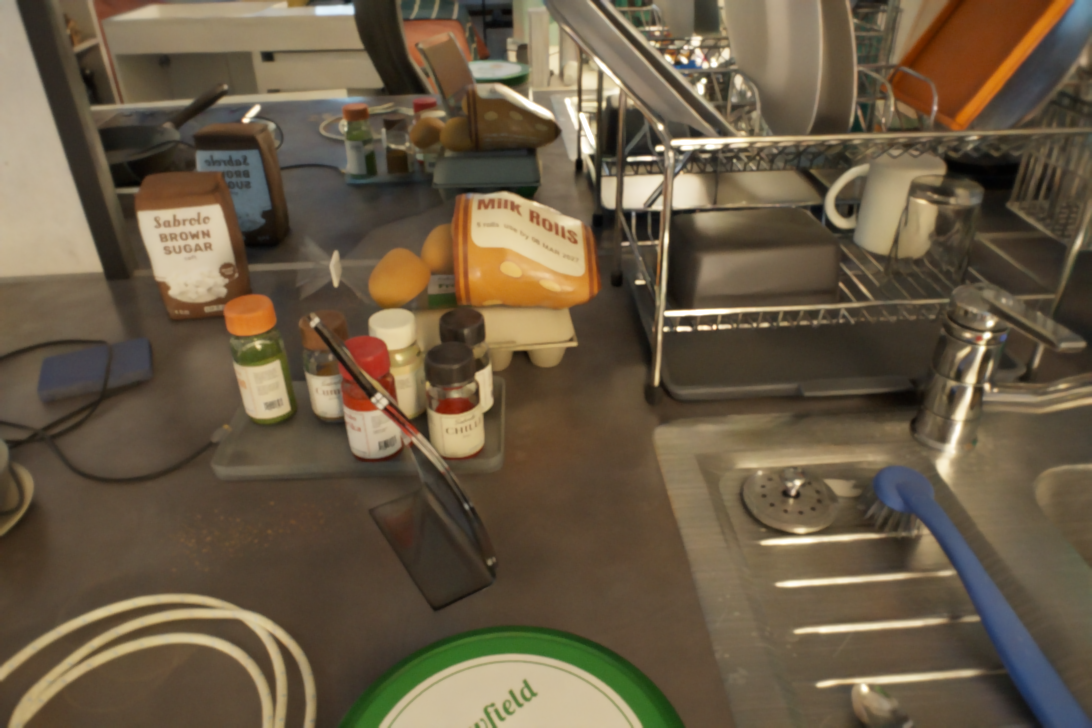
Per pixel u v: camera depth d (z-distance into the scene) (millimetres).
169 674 484
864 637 504
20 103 867
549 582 541
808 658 492
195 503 616
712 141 594
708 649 492
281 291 926
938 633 505
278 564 560
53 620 520
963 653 491
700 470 634
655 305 668
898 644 499
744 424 685
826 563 558
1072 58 623
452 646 404
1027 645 464
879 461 652
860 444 658
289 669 486
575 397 729
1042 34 615
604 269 957
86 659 494
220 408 726
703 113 617
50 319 881
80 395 749
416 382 679
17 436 695
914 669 481
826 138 598
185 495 625
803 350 782
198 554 570
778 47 607
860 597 532
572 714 369
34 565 563
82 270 976
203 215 813
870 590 536
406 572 552
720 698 462
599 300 889
